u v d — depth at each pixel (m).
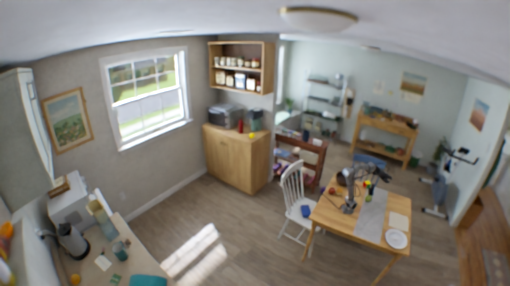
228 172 2.872
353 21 0.583
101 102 1.608
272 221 2.436
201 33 2.090
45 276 0.445
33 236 0.551
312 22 0.583
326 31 0.633
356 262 1.860
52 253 0.680
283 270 1.825
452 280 1.343
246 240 2.159
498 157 1.467
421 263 1.684
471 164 1.855
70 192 1.013
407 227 1.386
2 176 0.370
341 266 1.835
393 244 1.252
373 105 3.889
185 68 2.395
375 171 1.451
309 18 0.571
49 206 0.842
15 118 0.419
